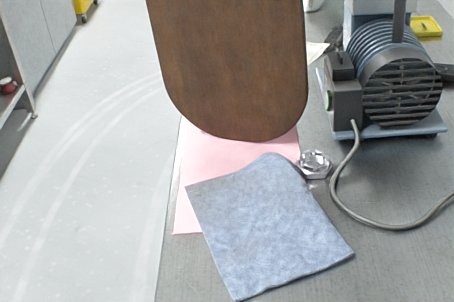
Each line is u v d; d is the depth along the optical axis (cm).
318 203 66.4
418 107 71.4
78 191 200.2
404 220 62.6
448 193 63.7
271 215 63.6
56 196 198.8
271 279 56.7
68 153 221.1
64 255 173.5
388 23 75.5
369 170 70.7
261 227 62.4
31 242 179.5
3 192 203.4
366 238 60.9
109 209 190.5
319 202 66.5
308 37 105.1
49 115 248.0
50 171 212.0
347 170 71.1
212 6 65.5
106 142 225.2
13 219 189.9
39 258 173.0
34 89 266.9
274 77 69.1
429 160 71.2
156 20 69.5
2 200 199.4
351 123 73.3
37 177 209.4
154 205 190.3
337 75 72.1
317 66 95.1
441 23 106.5
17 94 227.8
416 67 71.2
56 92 265.9
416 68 71.3
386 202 65.4
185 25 68.5
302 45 64.8
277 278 56.7
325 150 75.0
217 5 65.2
